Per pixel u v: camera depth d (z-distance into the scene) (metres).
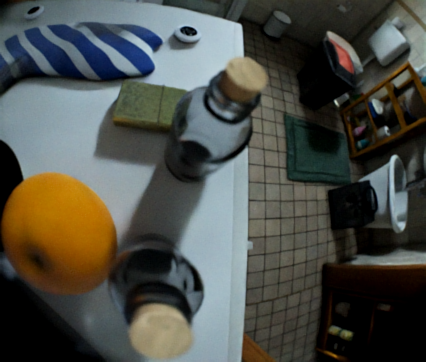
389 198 0.954
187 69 0.184
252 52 1.579
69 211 0.060
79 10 0.169
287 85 1.558
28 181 0.058
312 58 1.442
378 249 1.086
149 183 0.133
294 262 0.977
